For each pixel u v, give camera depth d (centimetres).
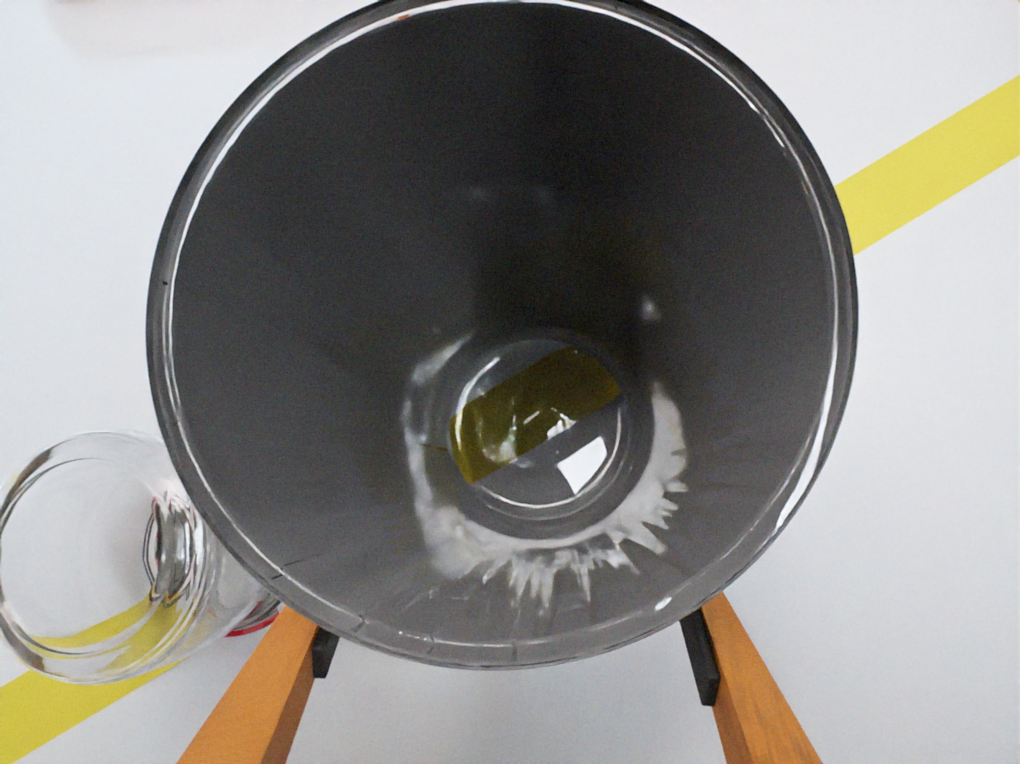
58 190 26.9
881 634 22.0
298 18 27.3
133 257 26.2
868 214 24.2
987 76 24.7
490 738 22.4
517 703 22.6
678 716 22.1
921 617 22.0
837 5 25.6
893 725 21.6
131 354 25.5
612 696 22.4
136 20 27.8
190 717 23.3
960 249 23.8
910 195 24.2
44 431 25.3
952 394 23.1
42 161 27.1
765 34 25.6
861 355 23.5
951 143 24.4
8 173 27.2
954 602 22.0
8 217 26.9
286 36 27.2
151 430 25.0
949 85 24.8
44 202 26.8
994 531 22.3
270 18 27.4
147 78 27.4
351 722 22.9
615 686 22.4
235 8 27.6
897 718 21.6
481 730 22.5
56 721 23.6
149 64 27.5
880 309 23.7
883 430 23.0
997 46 24.9
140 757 23.2
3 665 24.1
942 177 24.2
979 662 21.7
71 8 28.2
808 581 22.5
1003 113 24.4
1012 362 23.1
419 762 22.5
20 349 25.9
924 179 24.3
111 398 25.3
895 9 25.4
